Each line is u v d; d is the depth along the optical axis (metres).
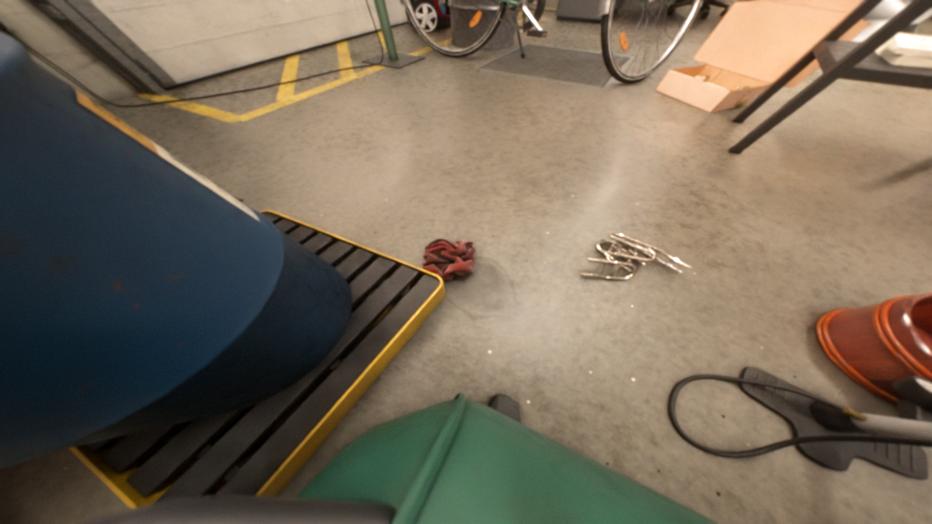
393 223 0.682
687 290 0.559
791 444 0.361
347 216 0.697
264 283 0.253
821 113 1.092
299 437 0.335
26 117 0.122
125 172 0.157
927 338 0.479
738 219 0.695
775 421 0.412
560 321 0.514
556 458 0.160
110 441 0.335
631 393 0.436
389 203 0.731
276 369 0.308
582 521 0.118
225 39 1.282
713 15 2.287
